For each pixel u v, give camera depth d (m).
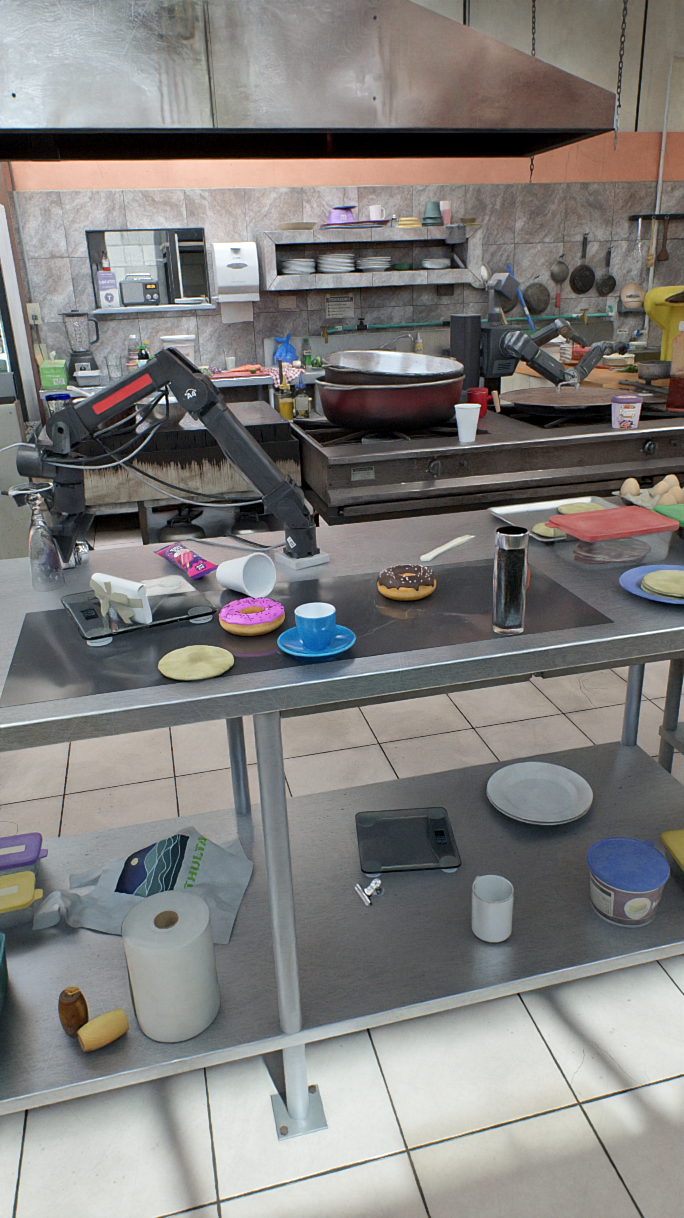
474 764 2.569
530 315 5.691
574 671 1.505
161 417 3.201
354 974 1.531
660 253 5.651
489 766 2.159
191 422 3.318
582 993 1.743
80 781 2.561
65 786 2.538
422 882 1.756
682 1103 1.506
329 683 1.154
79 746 2.756
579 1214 1.336
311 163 5.031
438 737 2.727
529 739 2.694
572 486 3.099
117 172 4.803
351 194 5.141
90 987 1.525
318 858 1.841
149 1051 1.393
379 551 1.674
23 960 1.592
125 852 1.885
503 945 1.584
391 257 5.333
